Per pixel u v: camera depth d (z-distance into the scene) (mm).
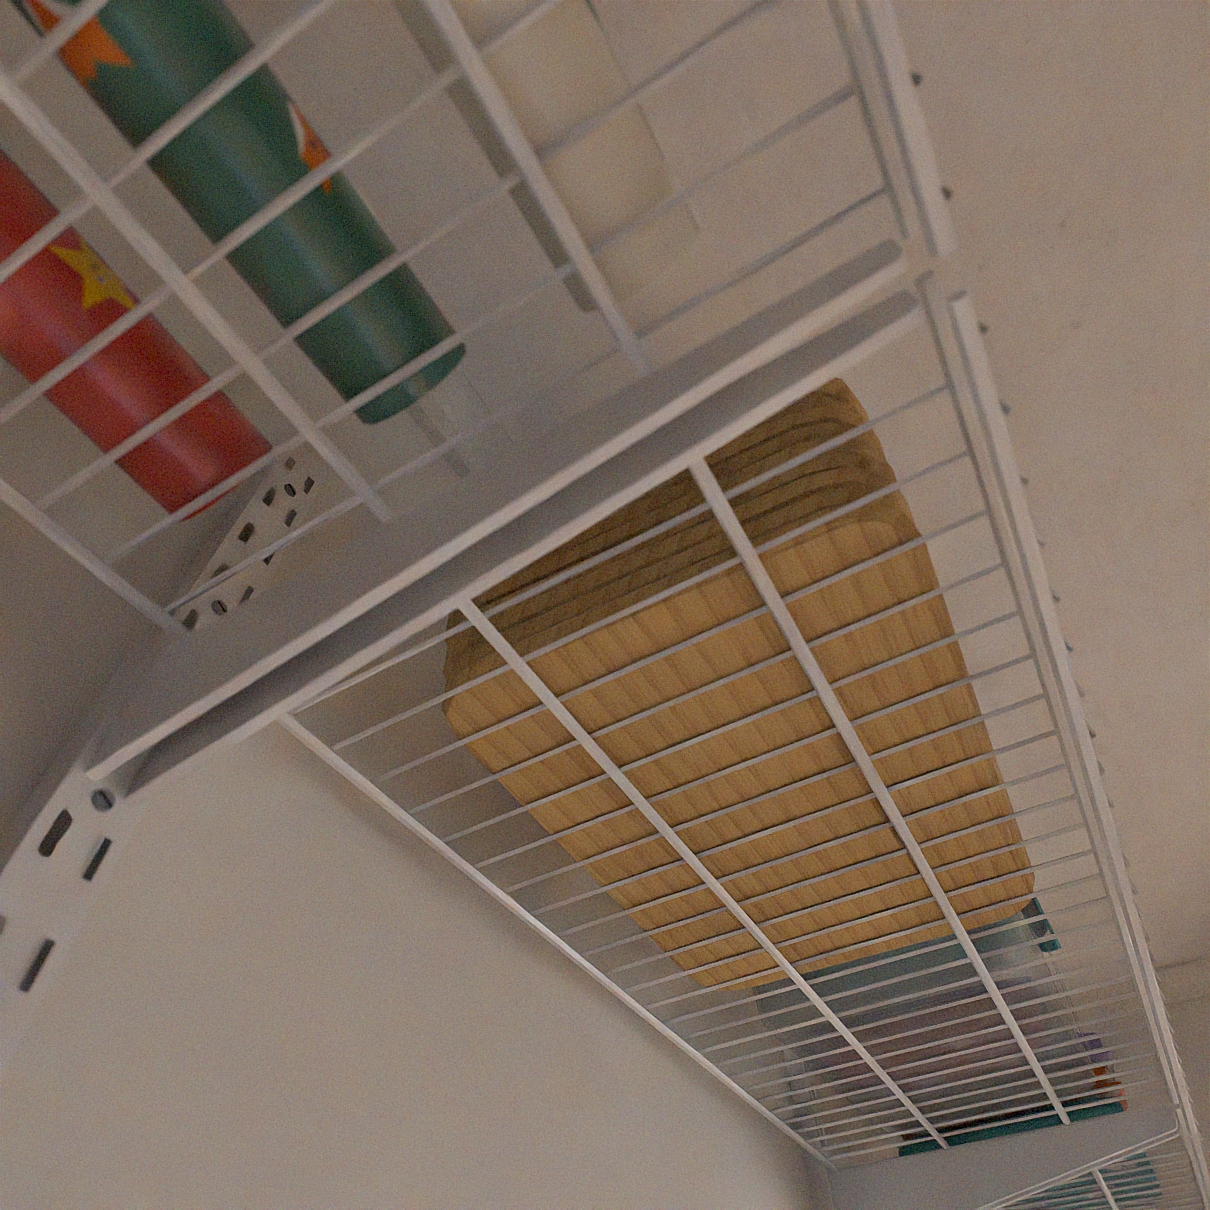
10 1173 193
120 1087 223
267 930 288
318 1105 277
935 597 287
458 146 519
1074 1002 1293
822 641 294
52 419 299
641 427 202
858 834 372
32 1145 199
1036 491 696
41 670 253
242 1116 251
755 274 575
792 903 413
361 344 224
